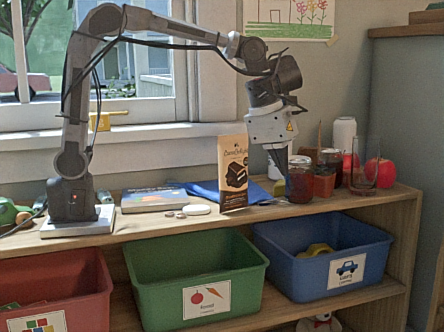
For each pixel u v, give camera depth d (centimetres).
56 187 83.1
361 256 108.9
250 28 117.4
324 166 103.3
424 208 119.3
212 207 97.1
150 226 86.4
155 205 94.5
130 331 96.3
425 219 119.3
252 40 82.8
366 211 126.6
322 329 126.1
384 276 119.1
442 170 111.9
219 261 122.2
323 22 124.4
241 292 98.9
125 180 115.8
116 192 109.6
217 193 104.9
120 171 112.8
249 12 116.2
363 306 132.3
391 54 125.2
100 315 89.0
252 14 116.6
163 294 92.2
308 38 124.0
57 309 84.9
